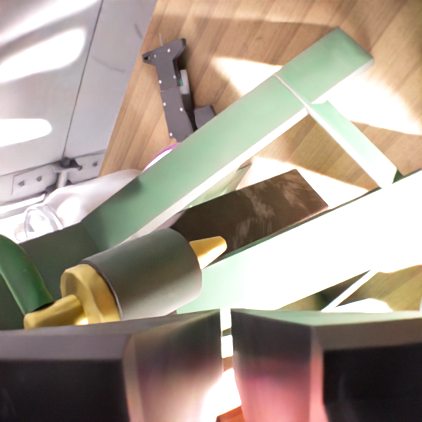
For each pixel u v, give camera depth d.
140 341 0.052
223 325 0.195
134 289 0.125
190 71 0.410
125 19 0.604
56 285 0.170
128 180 0.477
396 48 0.271
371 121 0.299
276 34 0.332
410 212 0.222
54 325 0.117
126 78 0.703
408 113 0.279
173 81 0.407
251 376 0.086
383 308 0.334
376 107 0.293
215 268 0.192
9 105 0.594
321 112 0.250
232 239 0.232
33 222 0.412
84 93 0.671
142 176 0.209
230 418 0.530
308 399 0.051
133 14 0.606
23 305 0.119
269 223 0.251
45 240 0.180
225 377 0.448
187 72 0.413
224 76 0.382
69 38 0.570
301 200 0.275
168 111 0.424
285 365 0.060
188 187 0.210
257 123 0.237
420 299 0.309
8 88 0.570
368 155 0.241
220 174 0.219
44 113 0.650
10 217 0.785
